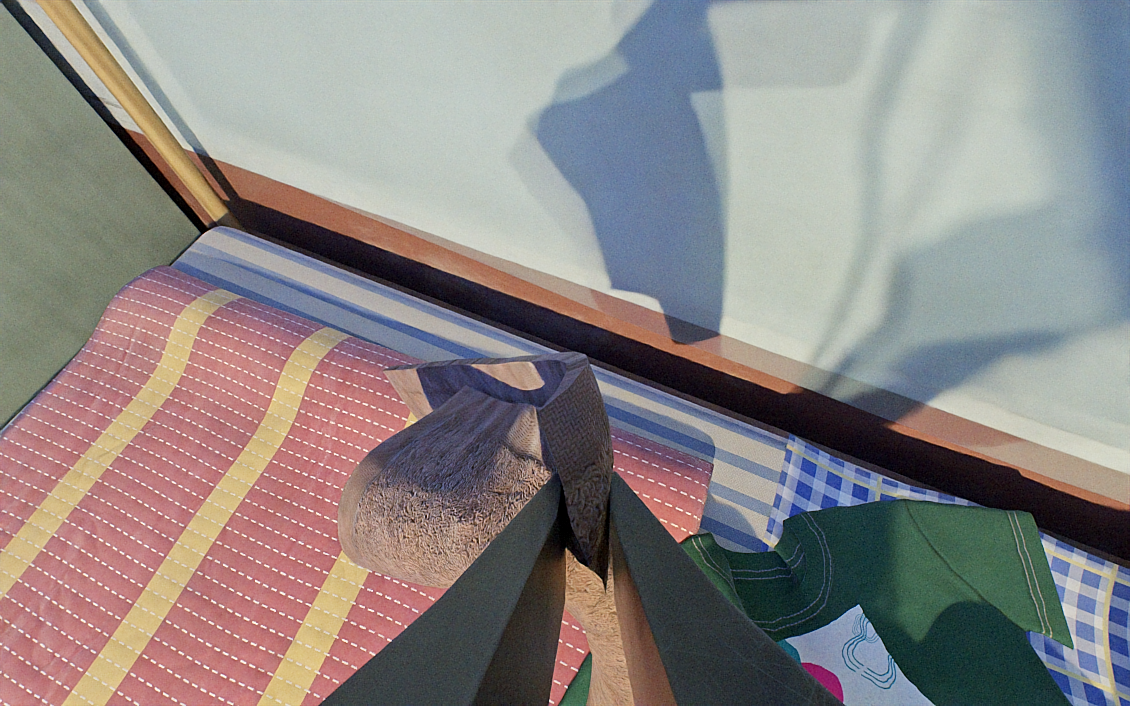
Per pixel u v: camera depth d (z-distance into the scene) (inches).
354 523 6.05
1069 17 9.88
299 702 16.89
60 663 17.60
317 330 23.18
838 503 19.68
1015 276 14.46
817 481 20.11
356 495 6.09
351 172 23.96
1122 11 9.52
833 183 14.52
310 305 25.00
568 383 3.48
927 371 18.73
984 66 11.01
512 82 16.33
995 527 18.96
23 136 25.68
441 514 5.00
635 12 13.11
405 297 25.32
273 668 17.38
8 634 18.08
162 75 24.13
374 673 2.13
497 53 15.72
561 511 3.61
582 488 3.36
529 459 4.51
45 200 27.37
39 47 25.09
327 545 19.28
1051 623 17.42
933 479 23.98
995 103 11.45
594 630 4.84
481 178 20.53
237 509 20.03
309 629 17.92
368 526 5.82
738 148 14.89
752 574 18.50
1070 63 10.40
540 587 2.92
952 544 18.72
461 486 5.06
